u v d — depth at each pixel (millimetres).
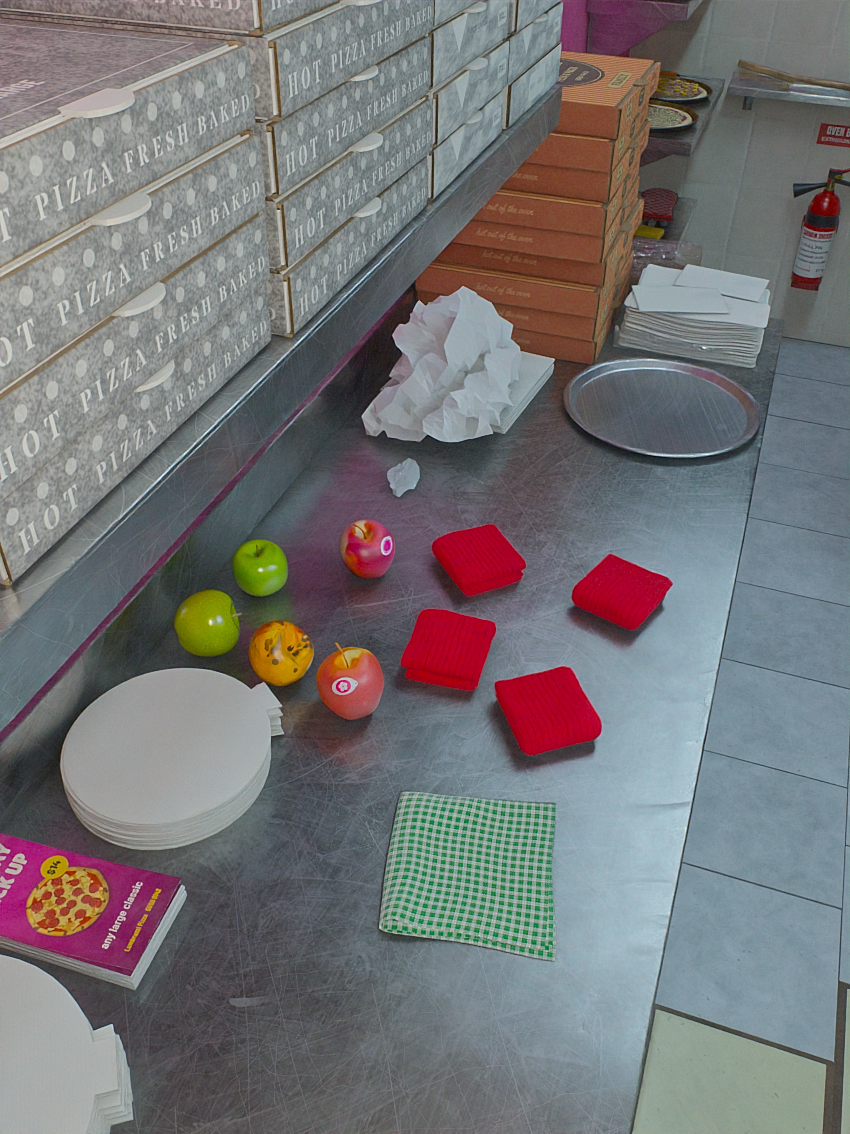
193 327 610
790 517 3024
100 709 1115
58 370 500
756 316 1833
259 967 927
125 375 555
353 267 812
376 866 1013
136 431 588
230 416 657
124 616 1165
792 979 1877
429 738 1146
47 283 478
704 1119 1680
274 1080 848
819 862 2078
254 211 645
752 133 3570
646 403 1744
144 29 631
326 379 1589
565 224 1676
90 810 1012
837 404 3560
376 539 1326
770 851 2097
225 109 595
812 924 1967
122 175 519
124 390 557
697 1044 1779
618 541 1439
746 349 1830
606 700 1197
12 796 1036
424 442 1636
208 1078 848
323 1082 847
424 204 943
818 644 2592
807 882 2040
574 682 1173
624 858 1025
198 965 927
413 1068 858
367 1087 845
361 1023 887
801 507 3065
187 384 630
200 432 633
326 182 729
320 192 723
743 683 2478
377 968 928
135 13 626
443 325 1651
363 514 1479
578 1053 870
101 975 906
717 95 3317
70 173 482
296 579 1361
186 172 575
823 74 3385
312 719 1166
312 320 759
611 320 1942
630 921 970
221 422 648
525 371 1768
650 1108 1692
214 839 1035
